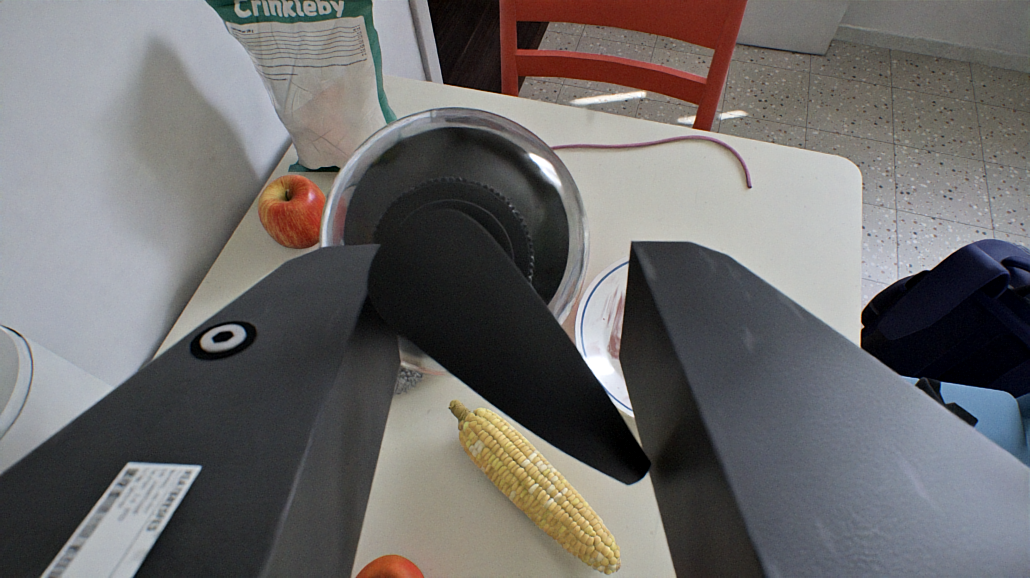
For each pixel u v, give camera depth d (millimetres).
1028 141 1678
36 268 486
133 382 69
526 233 108
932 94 1790
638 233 666
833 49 1911
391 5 965
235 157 694
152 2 535
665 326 78
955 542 50
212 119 644
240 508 54
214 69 629
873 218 1563
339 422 71
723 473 57
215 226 688
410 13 1036
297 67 588
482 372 76
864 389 67
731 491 55
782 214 670
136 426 63
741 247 650
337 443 70
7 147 441
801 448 60
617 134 744
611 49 1955
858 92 1806
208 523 52
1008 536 51
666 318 80
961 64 1853
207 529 52
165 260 625
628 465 82
